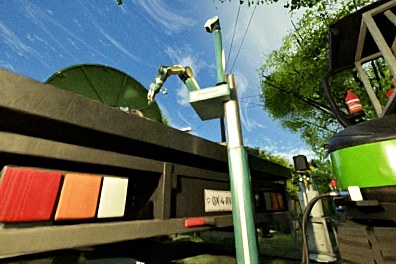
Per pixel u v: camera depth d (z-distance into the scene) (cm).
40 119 68.8
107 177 72.4
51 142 62.3
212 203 111.0
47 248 53.2
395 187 105.5
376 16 170.3
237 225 83.4
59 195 60.3
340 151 137.8
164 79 113.7
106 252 246.8
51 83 292.7
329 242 220.7
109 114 71.6
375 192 113.5
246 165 92.7
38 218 54.5
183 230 87.6
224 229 252.0
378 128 119.6
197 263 192.1
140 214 101.4
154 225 78.1
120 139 89.9
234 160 94.3
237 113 105.5
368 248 87.0
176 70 120.0
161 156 120.8
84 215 62.7
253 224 82.3
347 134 136.3
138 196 108.4
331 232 397.8
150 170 86.0
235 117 104.2
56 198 59.6
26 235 51.0
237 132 100.6
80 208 62.3
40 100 57.1
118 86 377.1
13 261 211.5
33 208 54.2
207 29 130.0
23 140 57.4
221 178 121.9
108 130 69.5
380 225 127.8
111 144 96.8
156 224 78.9
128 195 119.1
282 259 205.1
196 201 102.5
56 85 297.0
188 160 132.1
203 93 107.5
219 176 121.0
